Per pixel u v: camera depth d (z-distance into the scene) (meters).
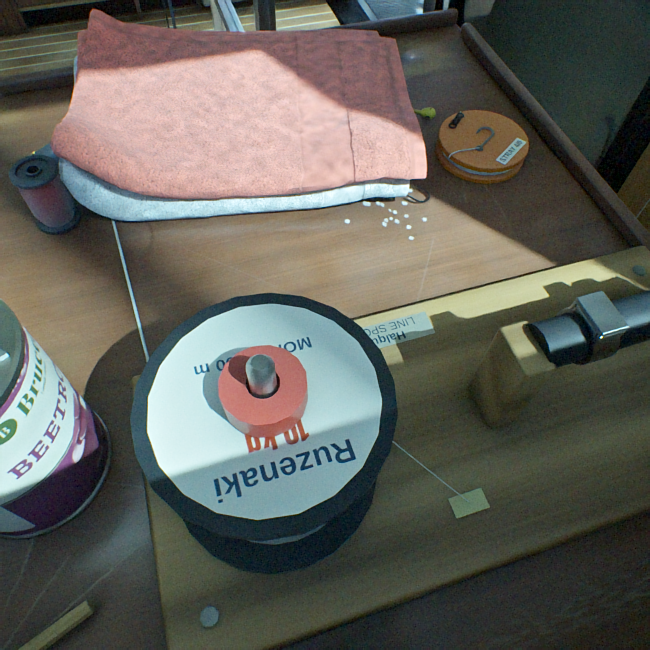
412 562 0.250
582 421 0.290
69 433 0.241
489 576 0.264
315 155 0.374
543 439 0.284
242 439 0.195
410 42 0.518
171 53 0.441
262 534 0.178
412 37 0.523
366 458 0.192
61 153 0.335
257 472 0.189
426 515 0.261
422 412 0.290
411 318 0.323
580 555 0.270
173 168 0.363
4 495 0.222
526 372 0.237
